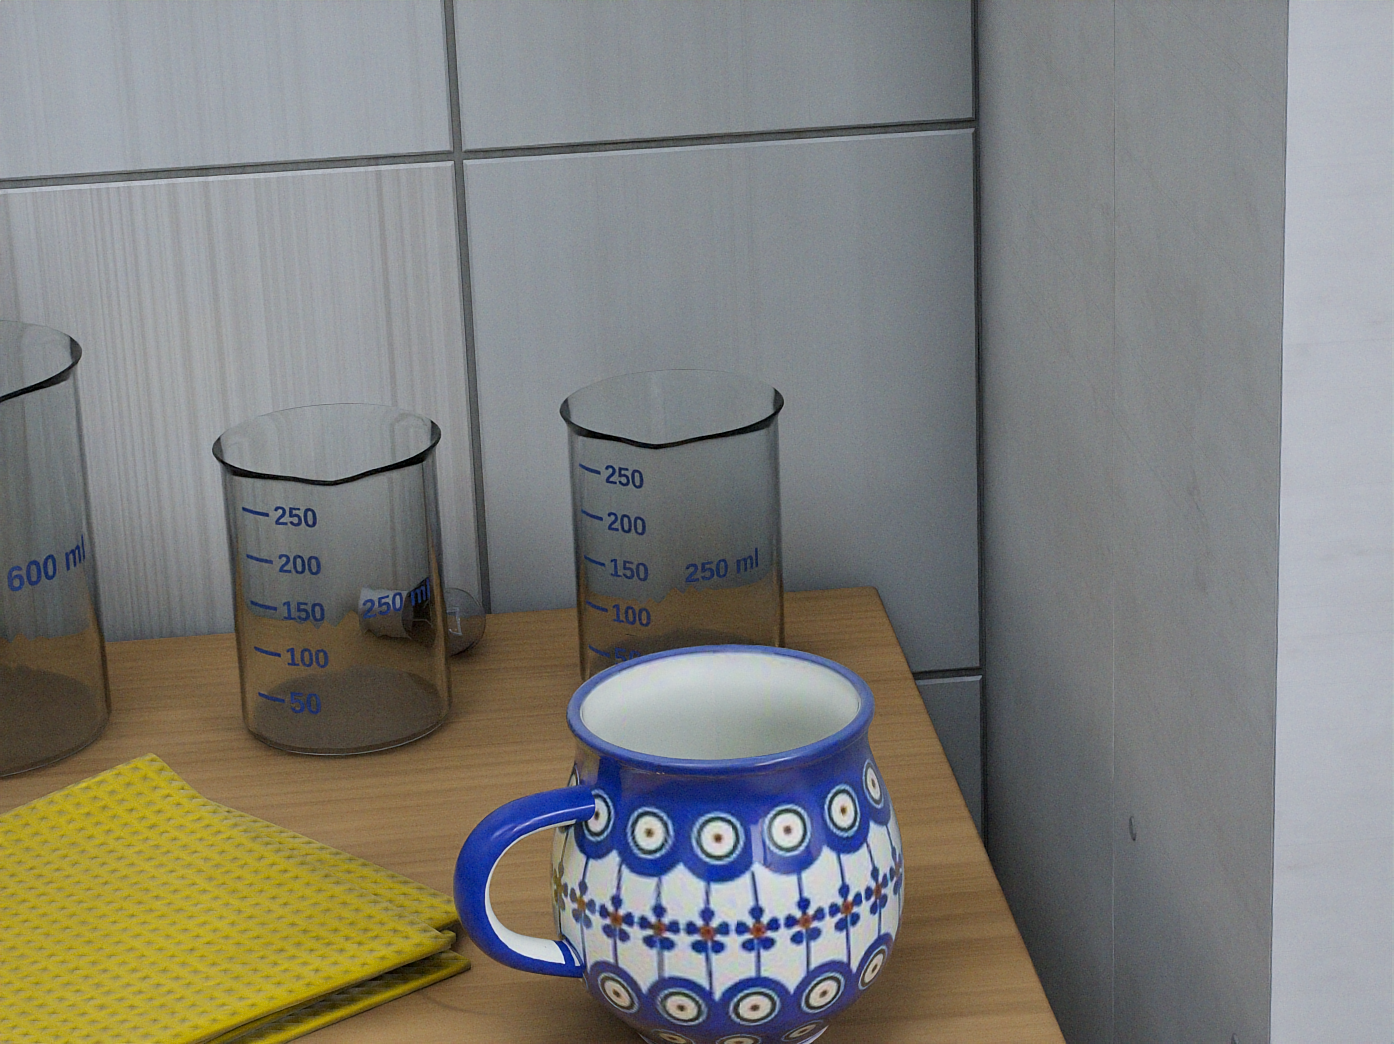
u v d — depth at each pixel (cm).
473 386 123.2
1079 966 114.4
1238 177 86.0
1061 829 115.9
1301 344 83.1
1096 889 110.6
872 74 120.7
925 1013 96.3
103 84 118.2
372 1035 96.3
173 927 100.2
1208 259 89.7
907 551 126.7
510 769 112.4
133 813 107.1
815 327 123.6
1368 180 82.0
